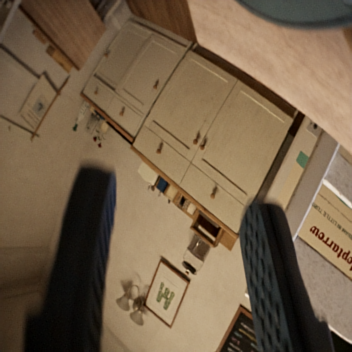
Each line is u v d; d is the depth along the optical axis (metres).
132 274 1.887
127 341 1.840
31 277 1.646
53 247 1.866
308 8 0.071
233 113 1.554
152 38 1.620
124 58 1.624
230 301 1.901
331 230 1.306
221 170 1.524
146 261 1.900
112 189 0.052
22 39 0.720
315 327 0.053
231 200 1.505
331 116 0.138
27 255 1.521
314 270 0.336
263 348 0.058
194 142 1.487
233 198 1.506
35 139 1.243
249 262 0.070
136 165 1.954
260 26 0.109
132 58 1.625
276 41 0.113
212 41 0.148
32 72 0.953
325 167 0.323
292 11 0.077
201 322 1.881
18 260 1.387
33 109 1.094
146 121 1.526
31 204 1.434
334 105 0.127
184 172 1.509
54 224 1.873
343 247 1.301
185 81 1.562
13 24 0.578
